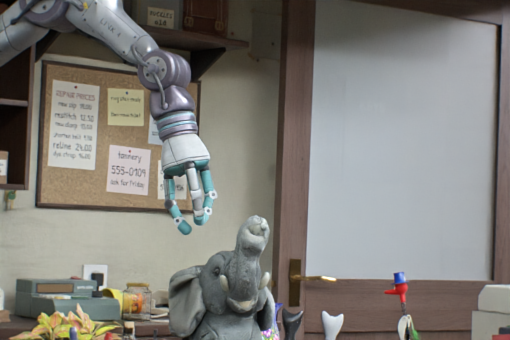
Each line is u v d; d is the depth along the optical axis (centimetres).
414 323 412.2
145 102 378.9
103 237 370.3
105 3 187.2
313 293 390.2
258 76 409.3
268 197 411.7
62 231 361.4
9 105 322.7
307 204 389.4
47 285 338.6
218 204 398.3
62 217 361.4
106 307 335.5
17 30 192.8
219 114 398.8
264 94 410.9
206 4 375.8
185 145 180.5
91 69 366.3
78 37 365.3
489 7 432.4
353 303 398.7
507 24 436.9
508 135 436.4
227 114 400.9
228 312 177.7
